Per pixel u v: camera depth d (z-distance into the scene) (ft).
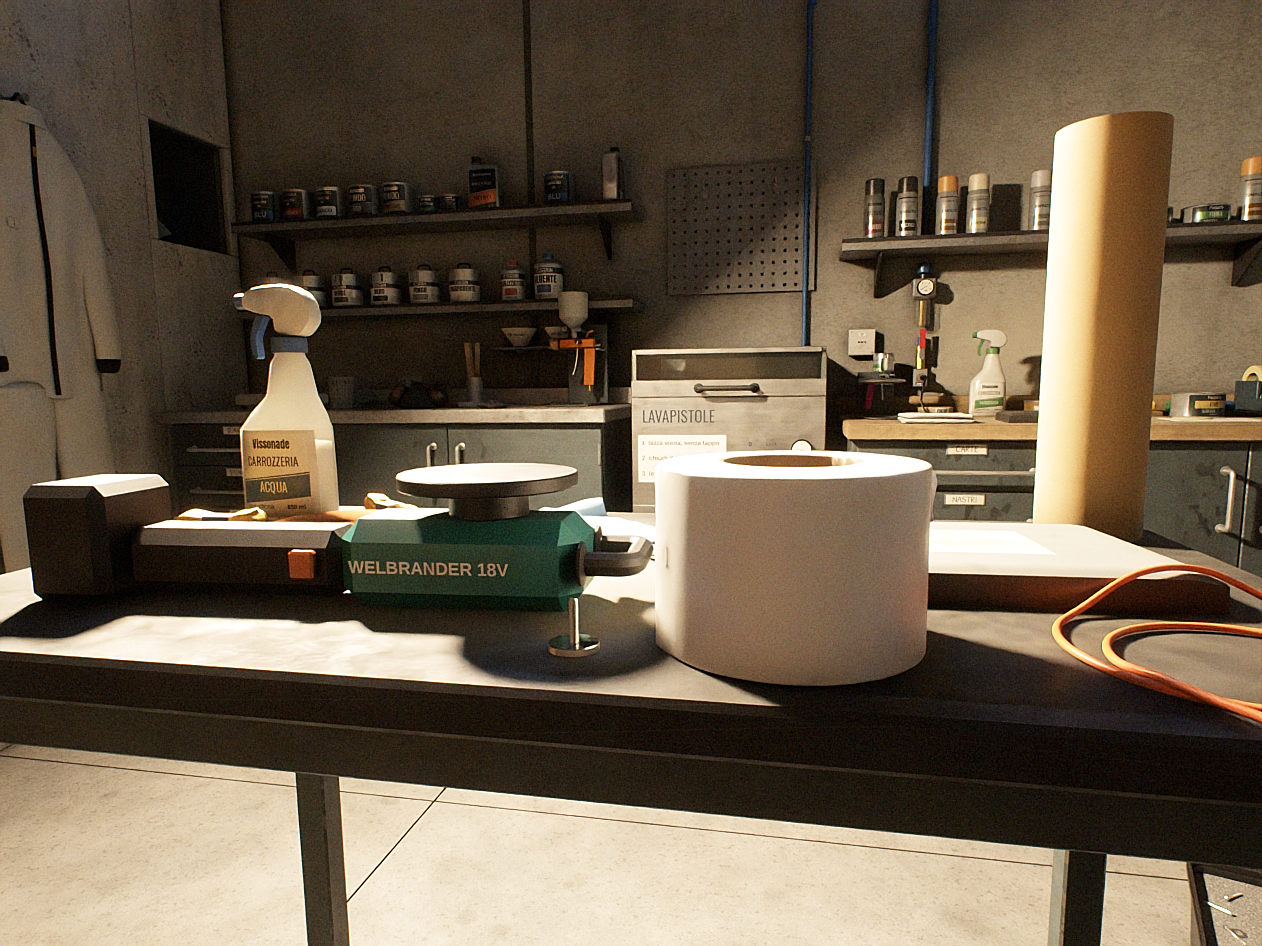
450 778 1.494
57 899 5.092
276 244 9.699
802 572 1.268
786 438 7.414
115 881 5.272
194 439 8.489
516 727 1.306
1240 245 7.845
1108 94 8.003
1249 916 4.179
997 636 1.542
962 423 6.692
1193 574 1.691
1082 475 2.410
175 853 5.581
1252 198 7.507
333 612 1.759
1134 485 2.394
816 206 8.716
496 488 1.607
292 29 9.681
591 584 1.979
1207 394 6.939
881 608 1.298
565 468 1.854
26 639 1.593
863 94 8.468
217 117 9.745
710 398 7.509
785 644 1.289
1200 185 7.945
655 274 9.176
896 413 8.716
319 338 10.162
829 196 8.675
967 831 1.307
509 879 5.245
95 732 1.655
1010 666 1.381
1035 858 5.409
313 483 2.885
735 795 1.382
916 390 8.759
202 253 9.537
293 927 4.803
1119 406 2.352
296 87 9.771
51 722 1.675
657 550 1.473
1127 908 4.888
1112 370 2.343
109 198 8.240
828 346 8.888
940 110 8.336
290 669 1.406
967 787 1.297
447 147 9.481
